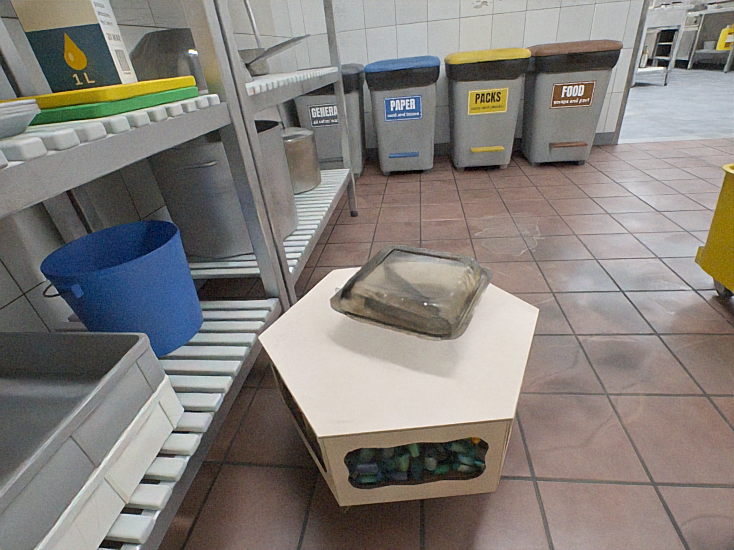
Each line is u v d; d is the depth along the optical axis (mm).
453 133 2273
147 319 640
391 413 494
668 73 4762
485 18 2287
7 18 742
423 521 639
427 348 594
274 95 848
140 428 472
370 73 2074
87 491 392
